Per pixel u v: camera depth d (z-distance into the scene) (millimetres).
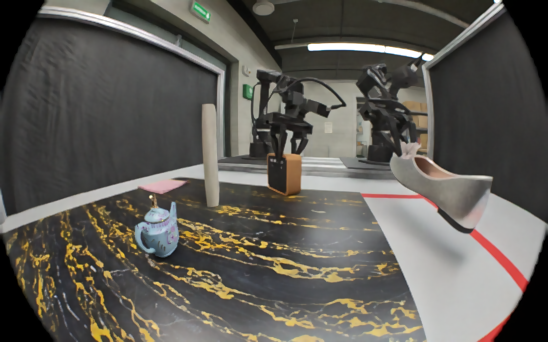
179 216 278
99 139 379
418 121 3115
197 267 155
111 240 159
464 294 51
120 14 553
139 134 555
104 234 166
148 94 565
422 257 136
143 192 396
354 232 227
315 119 4350
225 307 107
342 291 121
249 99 2552
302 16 2395
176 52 643
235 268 161
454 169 492
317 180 569
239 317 98
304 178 602
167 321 77
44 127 146
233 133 2386
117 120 442
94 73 298
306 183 532
